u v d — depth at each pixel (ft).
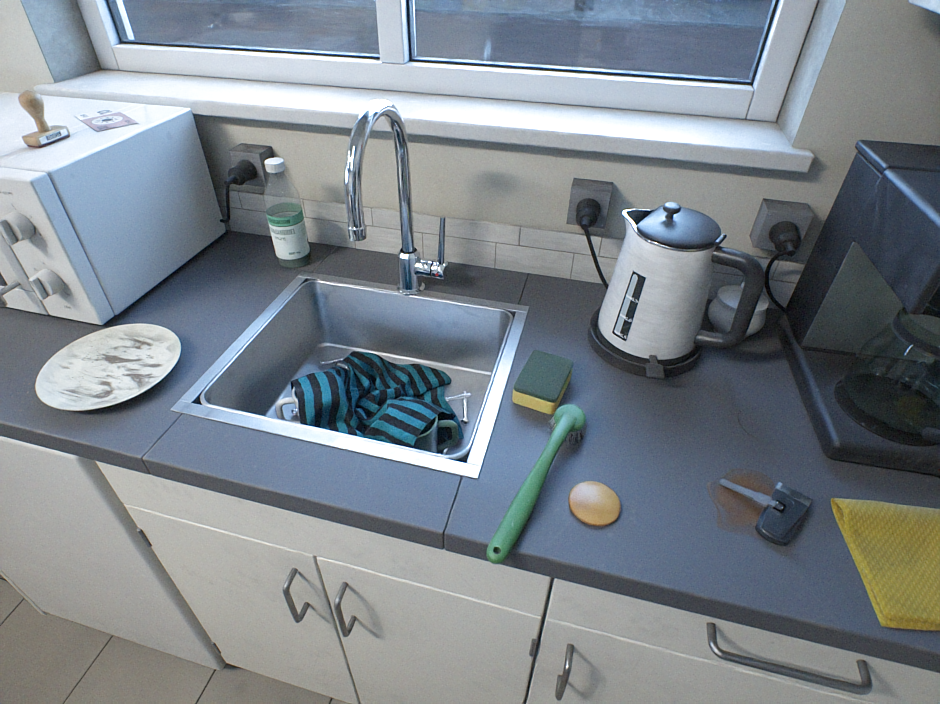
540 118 3.073
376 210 3.532
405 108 3.209
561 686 2.476
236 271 3.511
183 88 3.549
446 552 2.254
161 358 2.787
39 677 4.290
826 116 2.619
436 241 3.555
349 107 3.220
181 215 3.397
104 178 2.821
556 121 3.031
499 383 2.689
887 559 1.953
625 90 3.151
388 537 2.303
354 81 3.532
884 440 2.248
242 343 2.922
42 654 4.424
